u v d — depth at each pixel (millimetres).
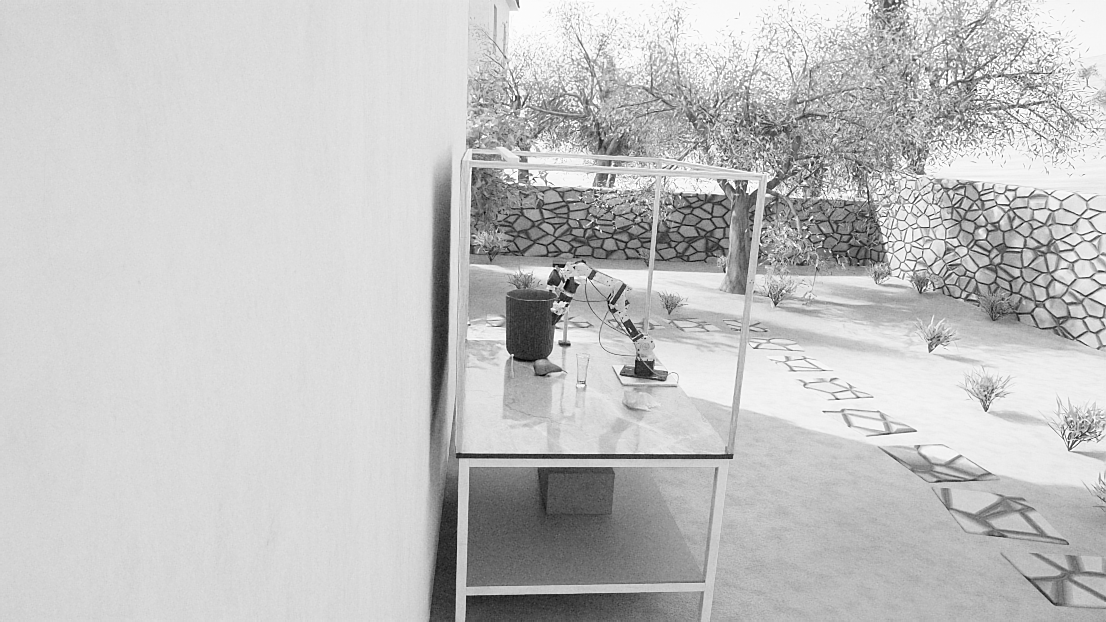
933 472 4206
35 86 256
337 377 819
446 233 3167
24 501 257
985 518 3703
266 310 540
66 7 274
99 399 306
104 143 304
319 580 754
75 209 284
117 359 320
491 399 2936
